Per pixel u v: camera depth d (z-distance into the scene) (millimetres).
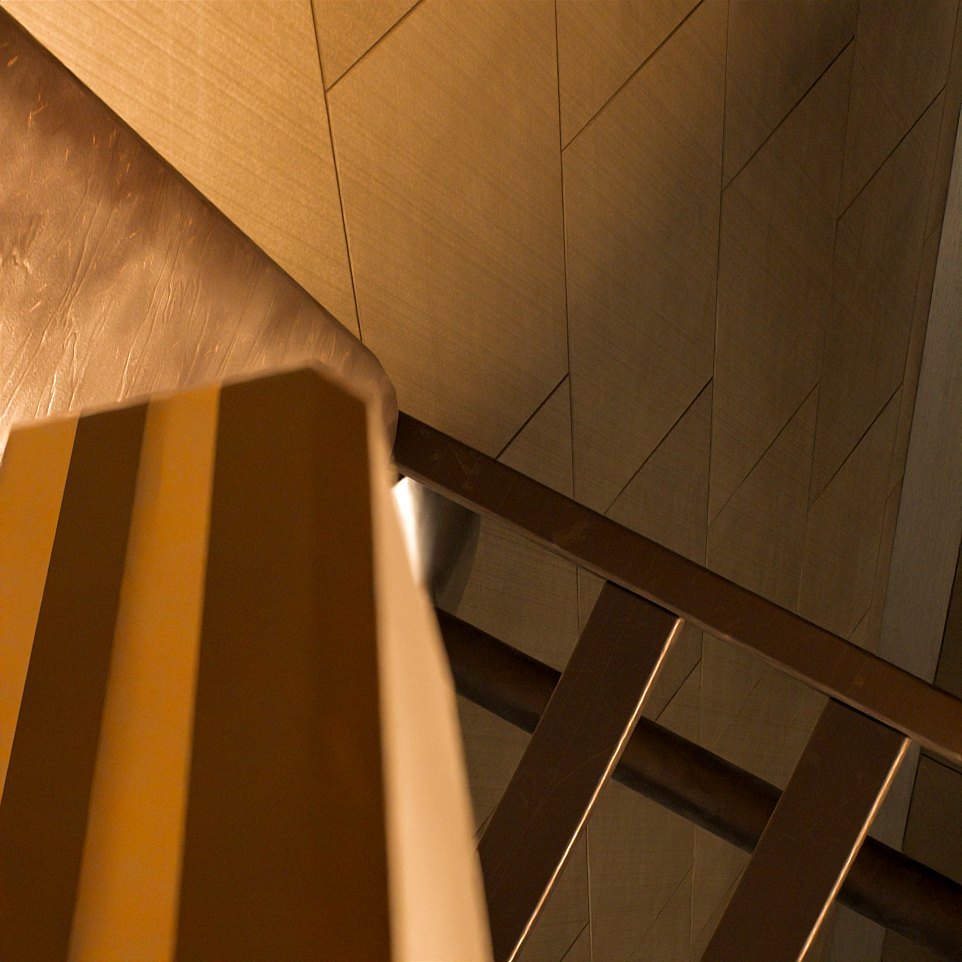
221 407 89
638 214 2225
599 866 3128
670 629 874
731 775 1892
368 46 1644
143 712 71
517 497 891
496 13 1791
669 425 2580
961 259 3244
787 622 861
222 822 65
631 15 2011
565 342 2208
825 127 2597
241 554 78
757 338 2718
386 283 1829
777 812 865
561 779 884
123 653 74
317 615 74
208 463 85
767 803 1872
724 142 2344
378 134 1711
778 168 2519
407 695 80
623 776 1926
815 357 2962
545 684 1961
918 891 1812
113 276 672
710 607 868
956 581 3789
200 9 1444
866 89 2666
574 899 3096
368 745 69
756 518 3051
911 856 4539
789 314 2786
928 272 3267
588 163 2068
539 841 883
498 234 1970
